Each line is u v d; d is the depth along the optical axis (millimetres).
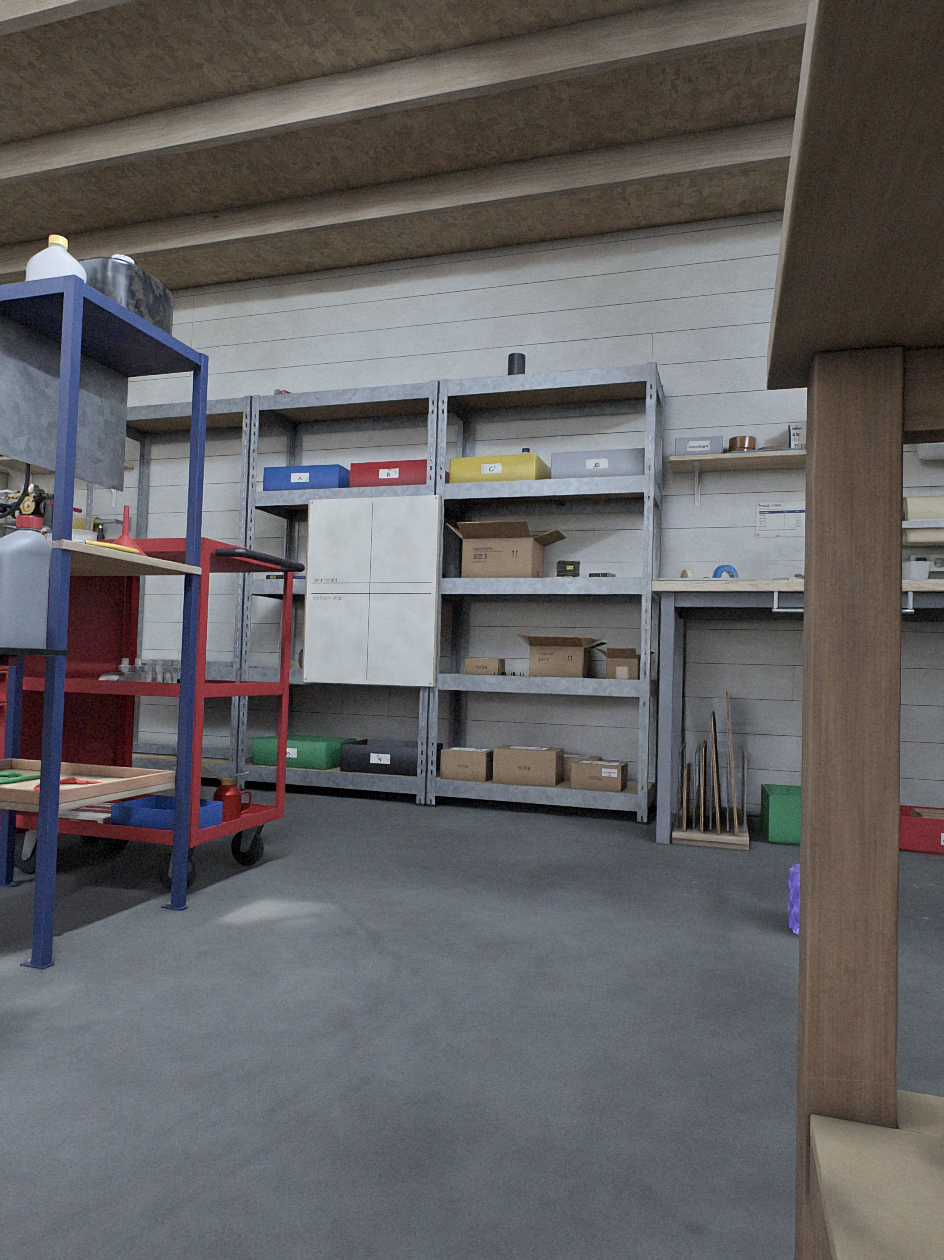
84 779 1887
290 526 4073
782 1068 1203
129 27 2548
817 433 693
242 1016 1326
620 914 1947
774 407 3413
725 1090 1134
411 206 3289
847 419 686
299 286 4118
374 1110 1057
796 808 2804
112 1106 1048
